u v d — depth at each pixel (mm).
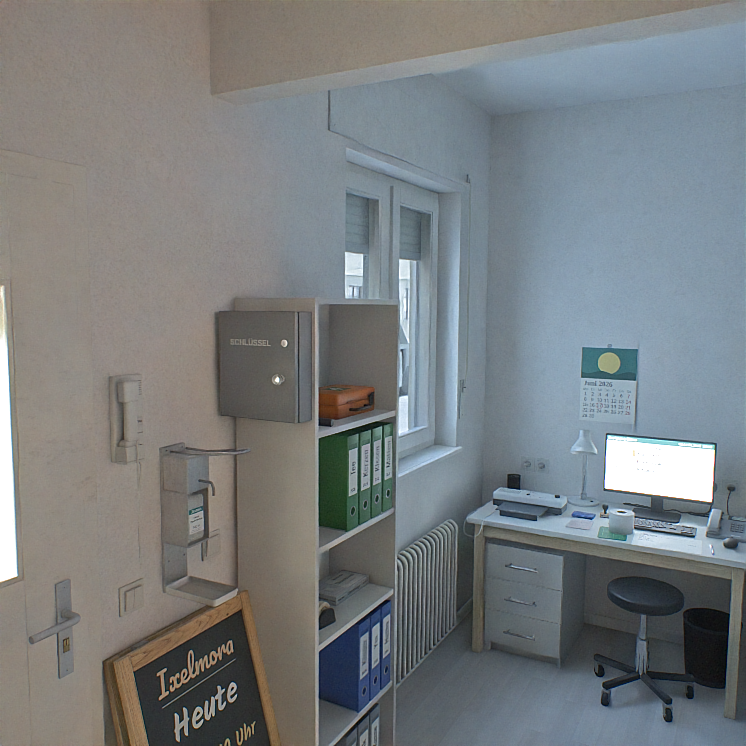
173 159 1938
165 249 1930
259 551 2207
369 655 2481
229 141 2134
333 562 2721
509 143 4071
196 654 2014
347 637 2421
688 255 3664
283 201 2389
